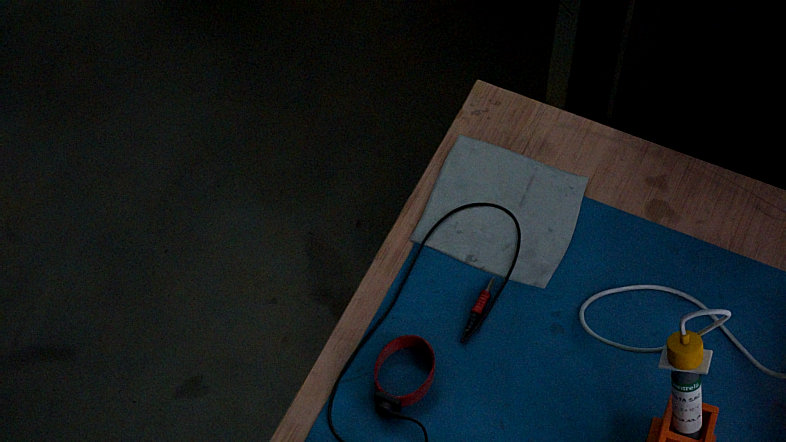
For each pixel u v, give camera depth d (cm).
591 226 140.3
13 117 248.0
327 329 223.2
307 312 225.0
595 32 259.6
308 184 239.6
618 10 262.8
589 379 130.4
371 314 134.7
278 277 228.8
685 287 136.2
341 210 236.5
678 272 137.2
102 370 219.0
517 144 146.5
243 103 249.8
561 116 148.7
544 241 139.2
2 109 249.0
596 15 262.1
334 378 130.7
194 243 232.6
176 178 240.3
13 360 220.0
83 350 221.0
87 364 219.6
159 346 221.4
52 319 224.3
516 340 132.8
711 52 136.3
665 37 137.6
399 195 238.3
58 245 232.4
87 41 258.3
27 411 214.9
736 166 147.8
